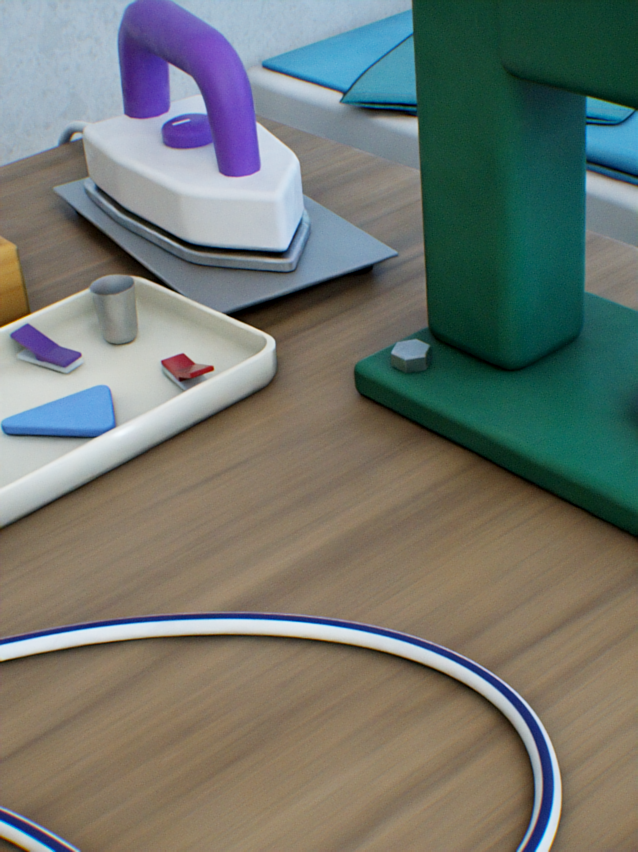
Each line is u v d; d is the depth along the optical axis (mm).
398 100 813
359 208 695
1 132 833
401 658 425
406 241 660
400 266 639
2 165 781
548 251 509
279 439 530
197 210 621
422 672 420
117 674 430
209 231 624
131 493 509
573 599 441
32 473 495
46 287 651
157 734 407
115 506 503
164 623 439
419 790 382
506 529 473
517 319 514
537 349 525
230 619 437
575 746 390
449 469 505
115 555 479
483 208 499
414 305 608
